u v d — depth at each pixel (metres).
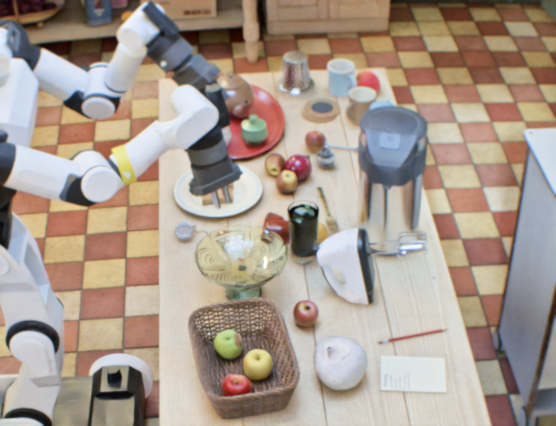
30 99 2.263
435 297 2.533
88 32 4.723
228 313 2.442
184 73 2.362
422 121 2.428
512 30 4.916
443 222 3.918
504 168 4.129
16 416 2.966
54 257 3.927
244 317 2.453
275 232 2.675
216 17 4.736
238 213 2.799
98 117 2.538
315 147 2.932
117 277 3.826
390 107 2.475
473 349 3.464
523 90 4.527
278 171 2.867
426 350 2.417
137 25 2.284
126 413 3.131
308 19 4.887
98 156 2.231
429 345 2.427
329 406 2.324
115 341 3.606
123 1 4.845
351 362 2.283
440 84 4.583
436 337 2.443
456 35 4.891
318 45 4.866
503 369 3.395
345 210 2.779
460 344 2.422
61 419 3.161
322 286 2.585
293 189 2.814
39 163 2.145
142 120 4.510
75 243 3.973
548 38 4.857
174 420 2.329
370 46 4.839
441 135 4.306
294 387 2.249
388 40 4.873
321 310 2.529
